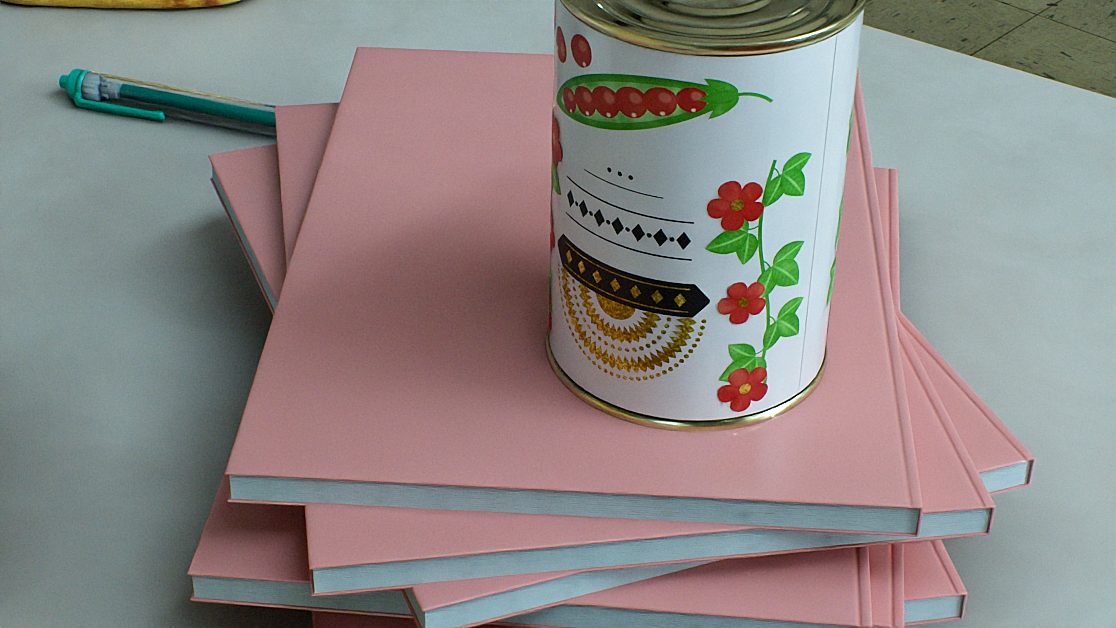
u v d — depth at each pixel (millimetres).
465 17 814
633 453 491
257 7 819
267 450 490
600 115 460
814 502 477
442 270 558
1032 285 656
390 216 581
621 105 455
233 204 620
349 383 513
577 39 457
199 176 705
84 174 705
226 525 508
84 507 555
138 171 708
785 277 480
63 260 659
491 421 501
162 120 736
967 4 2528
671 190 461
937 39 2444
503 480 482
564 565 481
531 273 557
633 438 496
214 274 653
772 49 440
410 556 472
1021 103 761
